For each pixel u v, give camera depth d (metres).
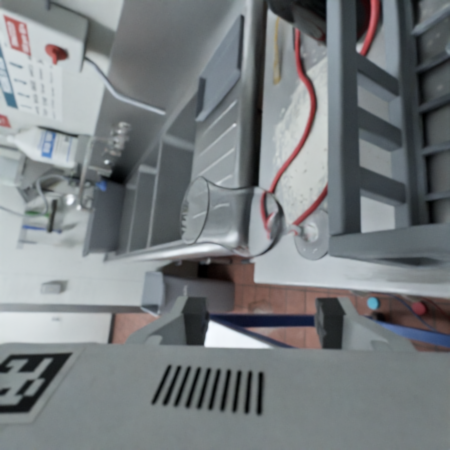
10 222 1.915
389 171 0.264
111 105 1.133
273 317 0.857
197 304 0.132
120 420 0.068
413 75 0.249
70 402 0.074
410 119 0.242
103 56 0.937
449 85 0.231
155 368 0.083
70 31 0.763
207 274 2.573
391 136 0.226
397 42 0.254
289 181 0.386
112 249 1.831
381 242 0.155
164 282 1.846
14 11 0.703
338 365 0.080
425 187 0.228
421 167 0.231
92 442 0.063
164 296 1.817
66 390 0.077
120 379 0.080
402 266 0.212
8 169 1.950
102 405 0.072
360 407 0.068
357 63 0.217
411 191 0.226
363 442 0.060
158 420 0.067
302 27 0.301
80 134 1.490
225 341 0.581
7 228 1.903
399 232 0.148
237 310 2.057
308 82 0.376
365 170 0.202
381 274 0.255
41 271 1.964
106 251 1.821
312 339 1.429
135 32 0.781
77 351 0.092
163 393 0.075
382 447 0.059
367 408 0.067
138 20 0.743
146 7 0.705
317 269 0.319
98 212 1.795
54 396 0.076
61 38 0.762
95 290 2.114
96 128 1.324
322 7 0.277
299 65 0.399
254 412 0.068
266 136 0.454
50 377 0.082
